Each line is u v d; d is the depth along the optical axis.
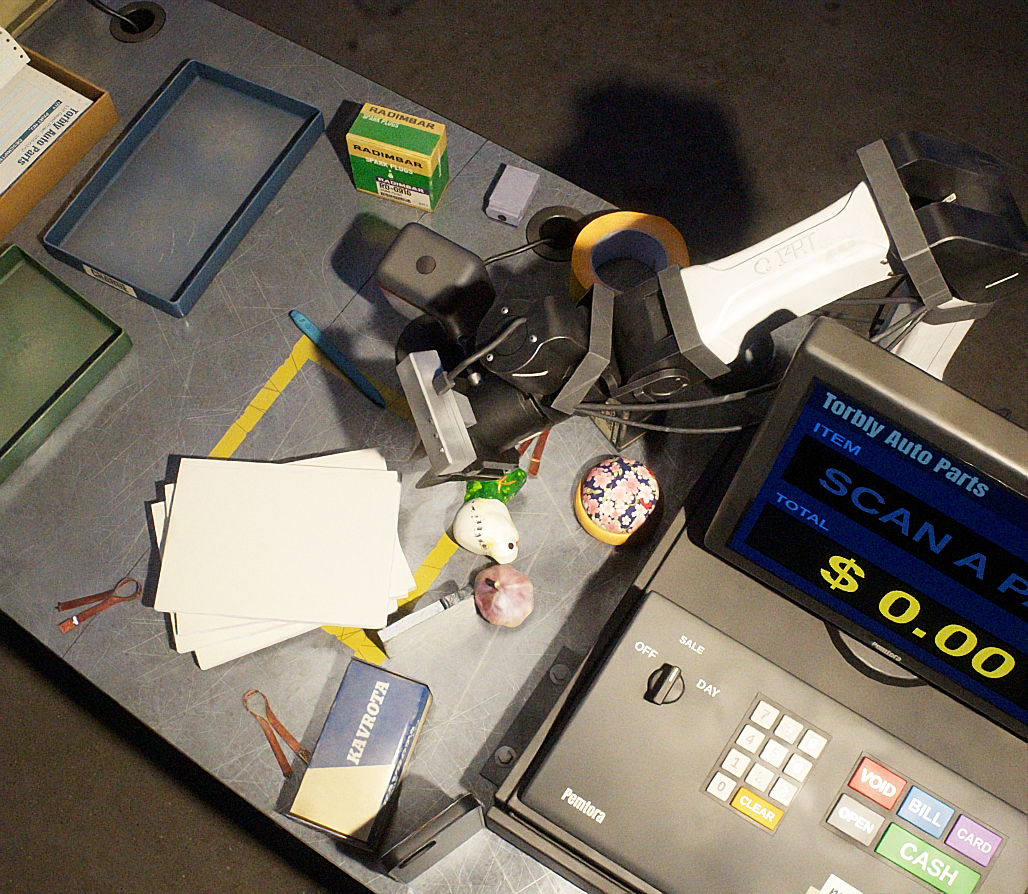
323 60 1.354
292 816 0.936
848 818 0.832
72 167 1.287
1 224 1.229
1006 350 2.338
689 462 1.134
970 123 2.598
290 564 1.031
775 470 0.812
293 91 1.333
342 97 1.328
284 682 1.039
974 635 0.812
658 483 1.099
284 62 1.353
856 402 0.719
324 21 2.712
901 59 2.680
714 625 0.950
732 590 0.962
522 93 2.614
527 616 1.067
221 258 1.214
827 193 2.502
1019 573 0.739
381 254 1.235
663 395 0.867
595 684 0.884
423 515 1.109
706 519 0.989
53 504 1.110
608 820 0.858
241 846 1.914
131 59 1.357
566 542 1.098
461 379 0.927
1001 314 2.376
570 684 0.928
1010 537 0.721
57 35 1.378
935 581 0.796
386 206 1.262
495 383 0.905
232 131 1.302
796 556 0.869
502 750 1.006
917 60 2.680
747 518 0.871
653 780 0.861
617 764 0.867
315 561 1.033
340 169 1.283
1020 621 0.772
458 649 1.054
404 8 2.730
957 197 0.783
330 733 0.966
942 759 0.901
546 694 1.033
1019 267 0.768
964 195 0.780
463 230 1.248
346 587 1.023
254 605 1.015
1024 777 0.893
